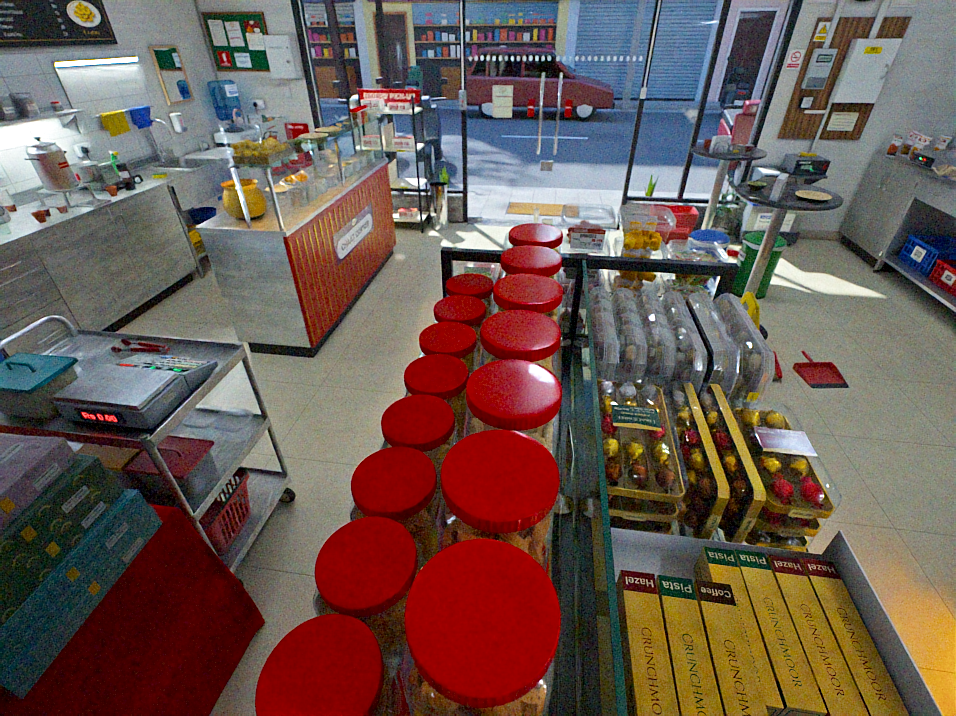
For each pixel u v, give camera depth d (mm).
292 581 1900
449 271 1104
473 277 1096
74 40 3457
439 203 5072
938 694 1569
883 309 3727
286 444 2532
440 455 692
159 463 1388
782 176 2741
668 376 840
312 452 2483
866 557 1977
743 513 660
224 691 1584
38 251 2844
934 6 3812
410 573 498
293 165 5133
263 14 4555
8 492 942
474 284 1066
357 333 3461
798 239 4979
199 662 1459
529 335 625
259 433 1877
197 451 1622
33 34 3187
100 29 3644
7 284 2694
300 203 3011
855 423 2650
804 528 633
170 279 3869
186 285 4129
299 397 2857
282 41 4555
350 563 508
